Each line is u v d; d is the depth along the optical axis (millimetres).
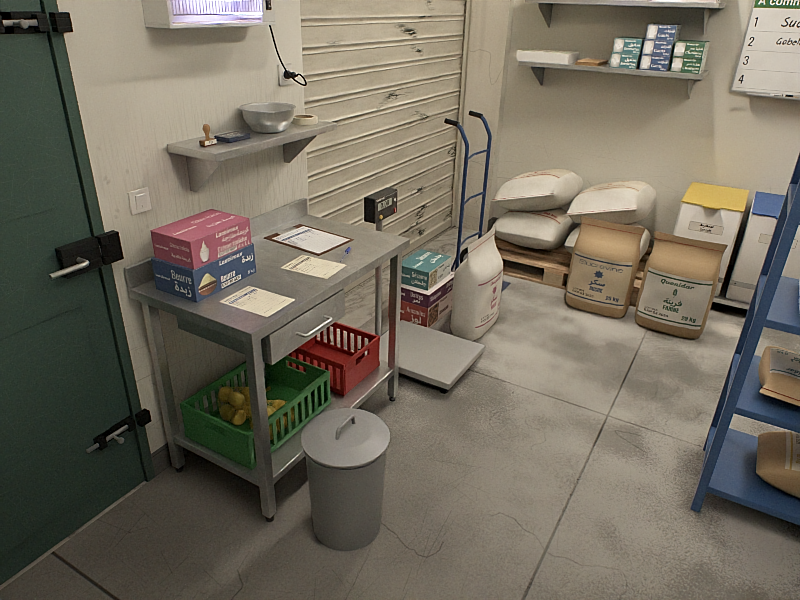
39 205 1801
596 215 4003
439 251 4782
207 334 2124
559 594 2047
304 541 2219
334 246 2523
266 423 2098
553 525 2315
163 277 2082
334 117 3495
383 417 2883
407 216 4573
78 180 1890
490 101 4725
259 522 2294
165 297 2074
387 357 3191
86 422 2139
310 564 2131
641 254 4111
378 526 2236
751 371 2368
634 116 4323
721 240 3793
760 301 1980
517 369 3285
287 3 2468
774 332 3727
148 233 2163
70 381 2042
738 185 4149
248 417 2497
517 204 4278
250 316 1967
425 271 3546
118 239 2024
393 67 3897
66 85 1776
